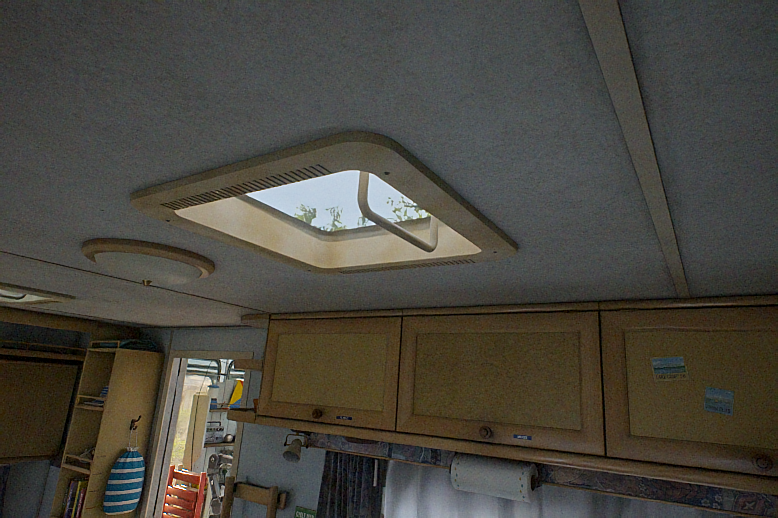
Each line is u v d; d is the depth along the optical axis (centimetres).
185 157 64.0
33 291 178.7
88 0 38.0
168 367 275.2
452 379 150.4
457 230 78.5
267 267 121.4
